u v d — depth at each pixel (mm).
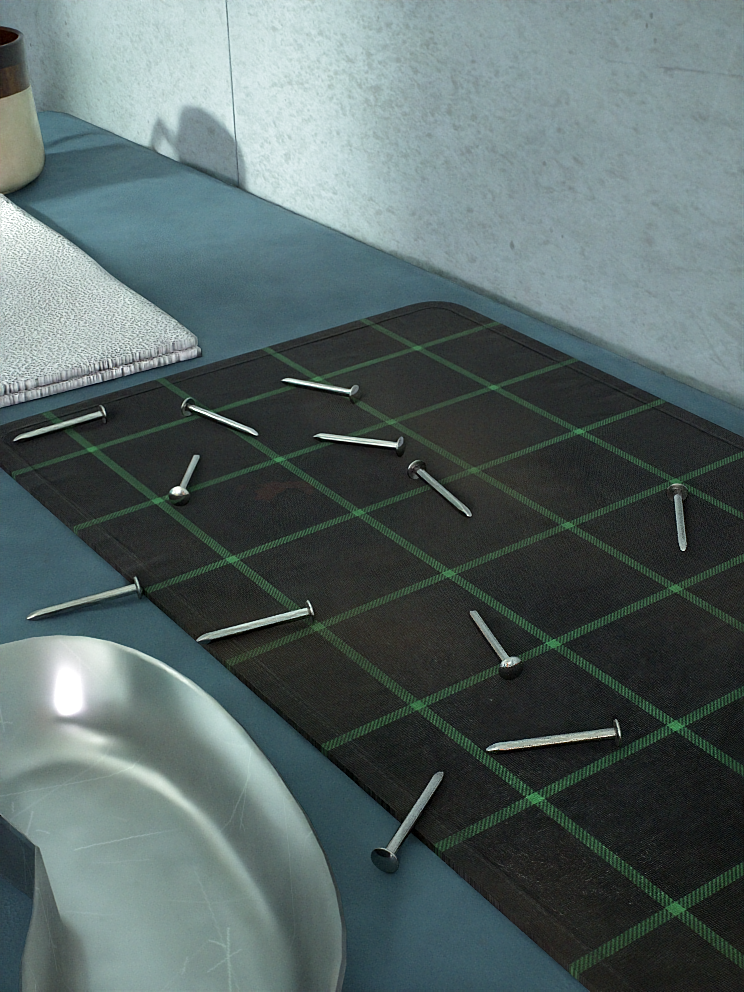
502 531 652
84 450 726
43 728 532
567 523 656
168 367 814
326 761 527
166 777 512
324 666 570
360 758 523
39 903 417
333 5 982
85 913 465
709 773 512
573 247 870
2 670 522
